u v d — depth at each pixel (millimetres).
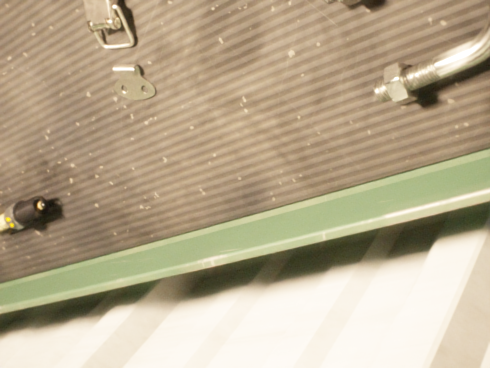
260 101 383
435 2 316
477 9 309
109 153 452
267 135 392
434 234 455
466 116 335
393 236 478
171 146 426
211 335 472
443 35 322
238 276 534
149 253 466
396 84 326
